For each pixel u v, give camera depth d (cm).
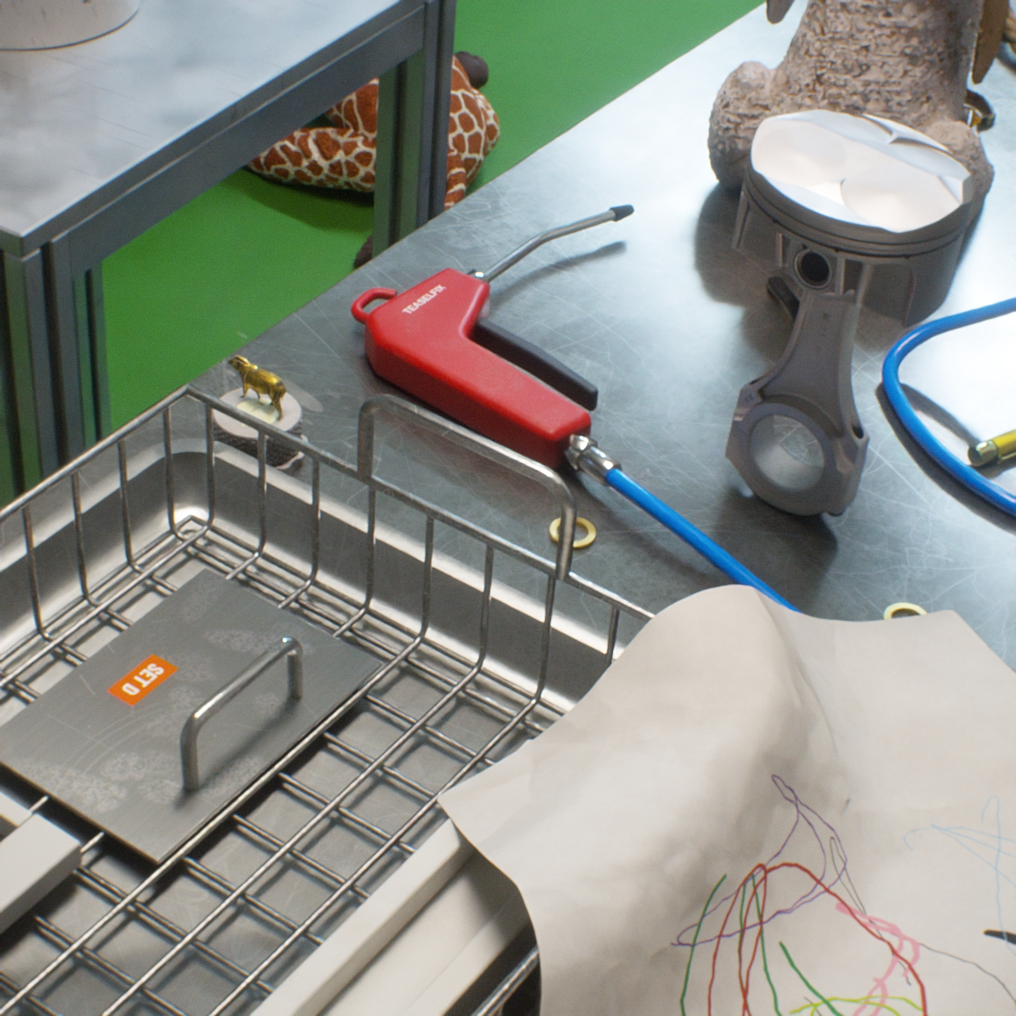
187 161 124.1
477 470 90.9
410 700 79.2
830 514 89.2
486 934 66.6
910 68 103.7
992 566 88.2
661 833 64.8
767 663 71.3
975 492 92.0
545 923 61.3
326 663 78.8
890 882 73.5
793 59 106.5
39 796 73.8
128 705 76.2
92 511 83.3
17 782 74.3
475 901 69.4
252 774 74.0
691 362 98.6
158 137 121.5
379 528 83.4
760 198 78.9
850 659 80.7
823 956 70.3
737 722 68.9
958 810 76.4
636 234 107.5
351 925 66.5
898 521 90.2
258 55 130.7
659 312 101.9
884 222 77.1
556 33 323.8
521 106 303.5
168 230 269.9
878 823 75.1
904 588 86.7
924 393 98.1
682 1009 65.3
